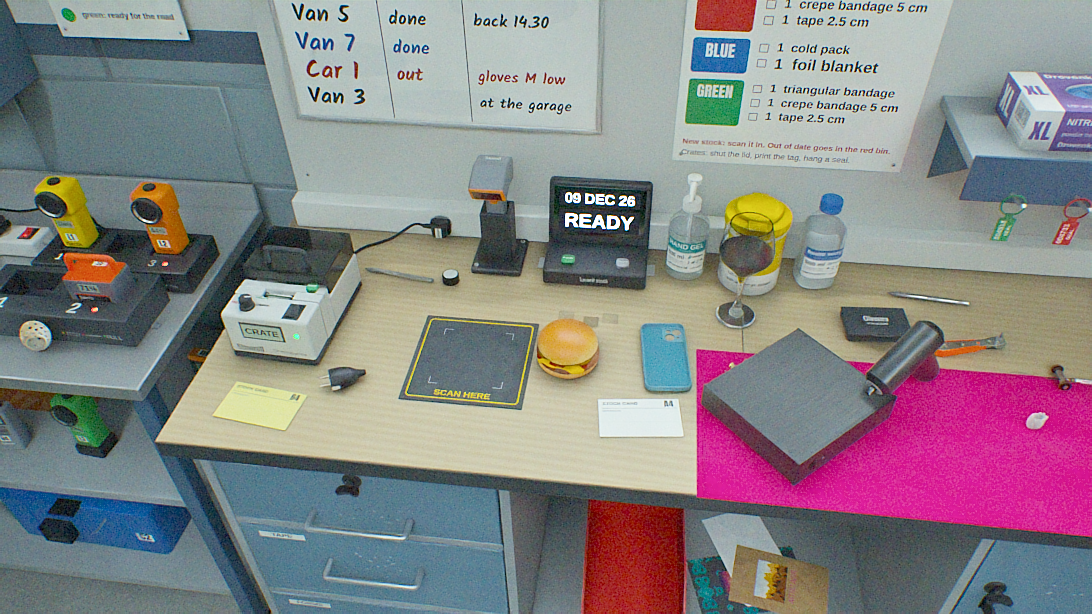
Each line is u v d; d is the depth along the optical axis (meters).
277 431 1.274
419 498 1.347
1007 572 1.266
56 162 1.751
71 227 1.526
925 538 1.449
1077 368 1.342
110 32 1.511
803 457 1.150
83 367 1.387
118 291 1.416
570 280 1.513
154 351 1.412
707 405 1.273
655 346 1.394
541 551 1.901
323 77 1.480
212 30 1.499
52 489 1.653
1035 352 1.371
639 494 1.186
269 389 1.338
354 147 1.580
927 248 1.511
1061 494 1.159
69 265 1.411
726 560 1.869
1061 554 1.219
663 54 1.376
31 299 1.427
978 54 1.306
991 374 1.333
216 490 1.413
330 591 1.598
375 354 1.397
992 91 1.343
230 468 1.363
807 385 1.252
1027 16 1.259
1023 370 1.341
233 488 1.402
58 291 1.442
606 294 1.502
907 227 1.534
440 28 1.389
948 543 1.345
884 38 1.305
